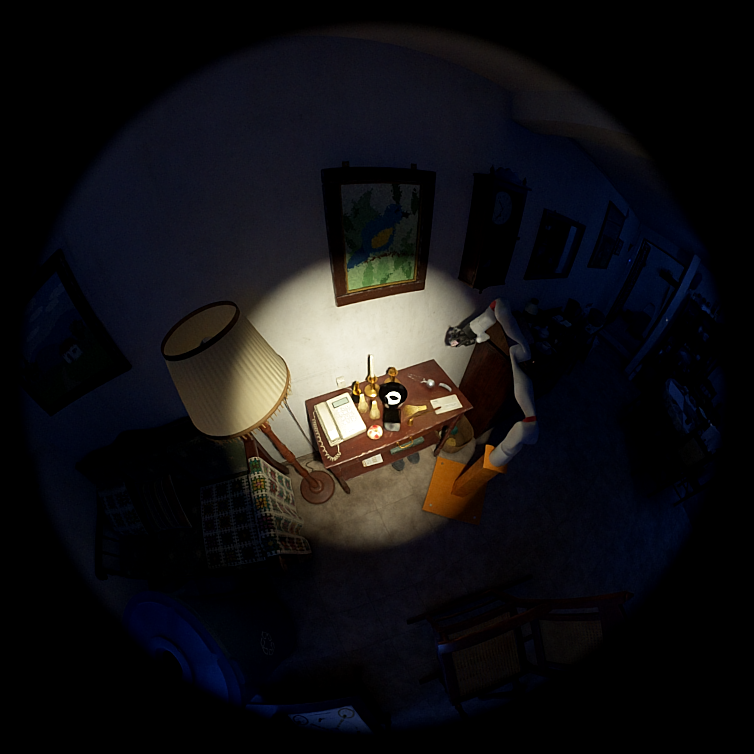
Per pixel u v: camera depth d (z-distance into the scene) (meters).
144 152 0.206
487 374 1.451
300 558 0.966
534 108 0.319
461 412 1.123
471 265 0.902
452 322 1.248
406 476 1.606
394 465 1.635
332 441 1.003
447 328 1.269
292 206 0.553
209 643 0.292
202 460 0.956
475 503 1.410
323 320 0.914
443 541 1.256
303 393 1.175
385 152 0.509
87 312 0.361
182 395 0.444
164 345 0.423
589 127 0.216
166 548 0.761
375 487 1.555
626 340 2.596
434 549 1.223
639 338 2.988
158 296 0.528
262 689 0.407
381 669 0.632
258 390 0.532
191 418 0.506
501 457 0.904
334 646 0.755
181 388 0.427
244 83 0.200
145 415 0.787
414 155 0.538
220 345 0.426
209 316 0.559
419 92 0.350
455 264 0.956
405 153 0.526
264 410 0.556
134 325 0.531
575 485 1.368
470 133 0.493
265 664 0.400
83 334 0.395
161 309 0.562
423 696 0.442
